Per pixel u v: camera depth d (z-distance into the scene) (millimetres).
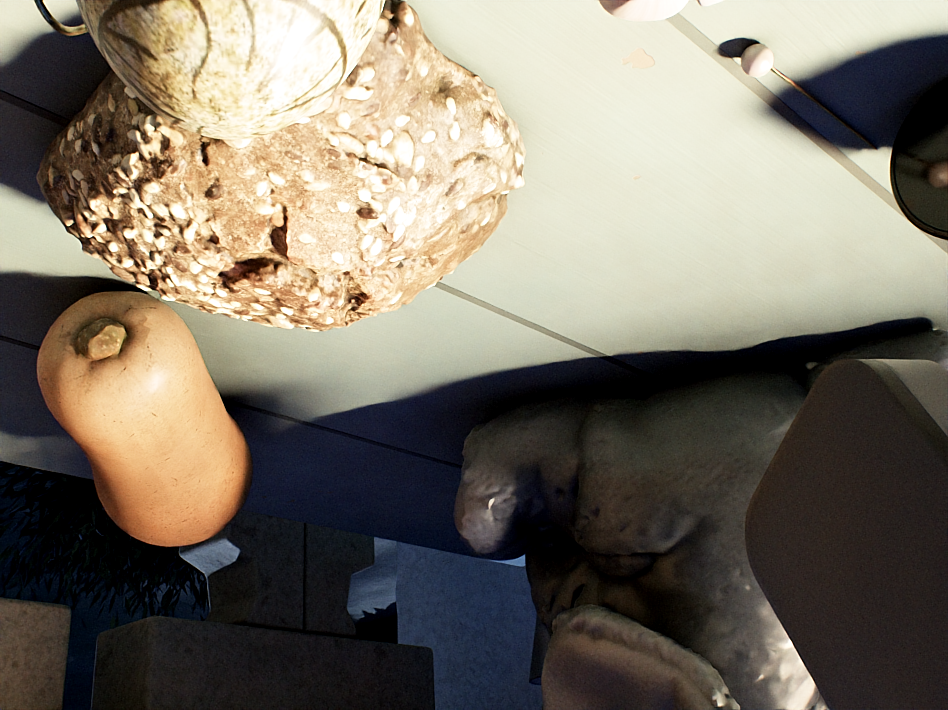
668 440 401
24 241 319
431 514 600
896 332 412
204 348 391
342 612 692
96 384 323
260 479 529
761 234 339
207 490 394
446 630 858
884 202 325
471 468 429
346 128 235
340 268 261
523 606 808
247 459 417
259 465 510
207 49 142
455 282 356
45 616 547
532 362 419
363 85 230
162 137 235
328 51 151
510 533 430
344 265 261
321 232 253
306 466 515
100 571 2397
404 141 246
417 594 890
